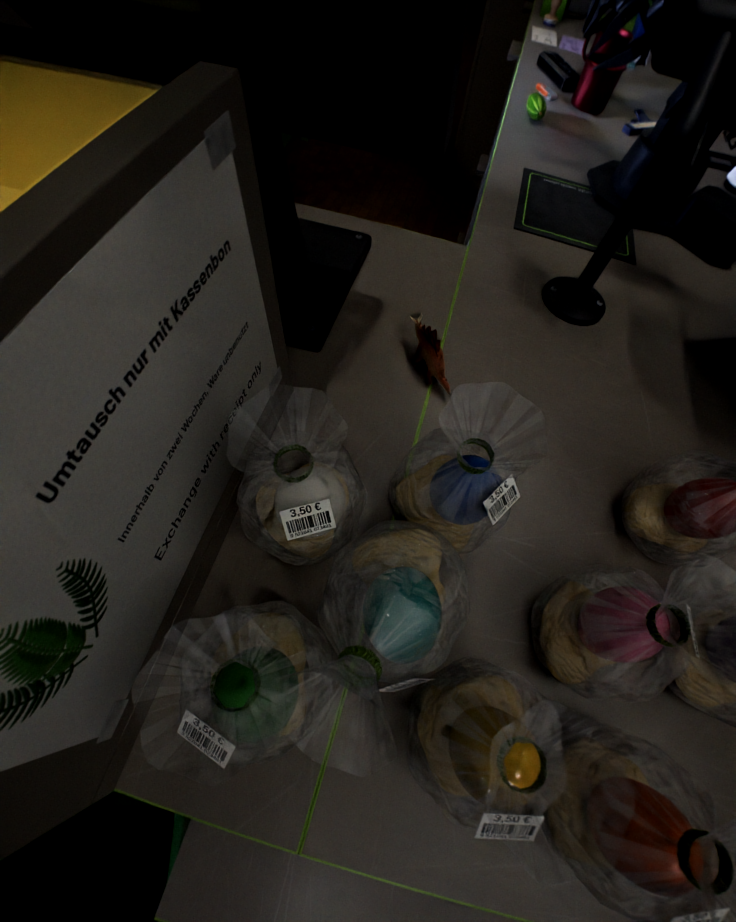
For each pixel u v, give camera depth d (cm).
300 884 42.0
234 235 21.4
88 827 87.4
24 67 17.8
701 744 30.1
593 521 37.9
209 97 16.2
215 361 23.7
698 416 45.1
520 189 62.4
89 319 13.9
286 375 37.5
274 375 34.2
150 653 25.9
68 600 16.8
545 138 72.3
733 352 50.7
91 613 18.6
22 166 22.9
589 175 65.8
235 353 25.9
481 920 41.9
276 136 31.2
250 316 26.4
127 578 20.9
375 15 21.4
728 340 51.7
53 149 21.4
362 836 25.9
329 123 32.9
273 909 40.9
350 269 47.0
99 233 13.2
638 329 50.6
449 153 250.6
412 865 25.4
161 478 21.6
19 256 10.9
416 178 233.0
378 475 37.9
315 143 241.3
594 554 36.4
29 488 13.4
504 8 151.6
